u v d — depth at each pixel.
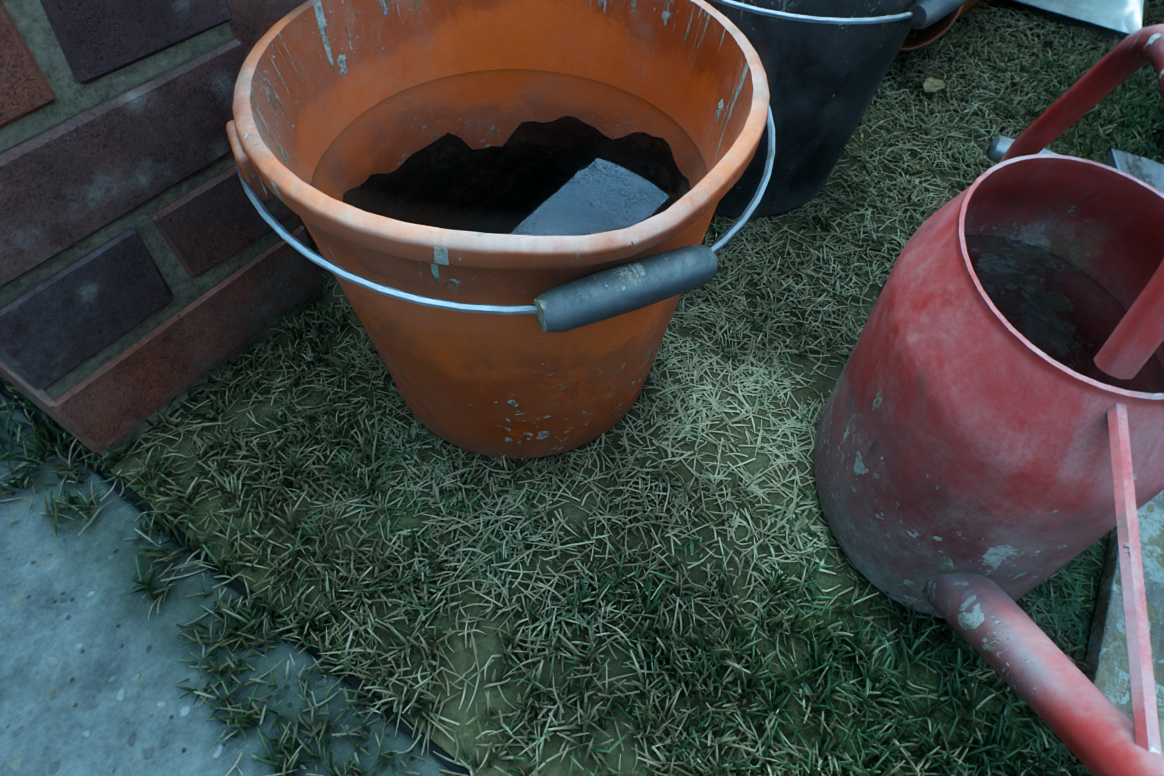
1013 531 0.377
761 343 0.614
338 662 0.441
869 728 0.437
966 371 0.357
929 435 0.382
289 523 0.505
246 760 0.416
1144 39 0.354
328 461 0.529
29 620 0.460
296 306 0.614
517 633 0.466
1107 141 0.794
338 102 0.479
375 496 0.521
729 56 0.436
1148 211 0.412
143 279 0.479
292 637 0.465
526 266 0.327
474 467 0.526
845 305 0.645
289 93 0.433
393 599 0.472
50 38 0.375
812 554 0.502
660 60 0.494
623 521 0.509
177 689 0.438
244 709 0.432
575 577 0.485
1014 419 0.342
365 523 0.506
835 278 0.659
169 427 0.551
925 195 0.730
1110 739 0.266
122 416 0.518
